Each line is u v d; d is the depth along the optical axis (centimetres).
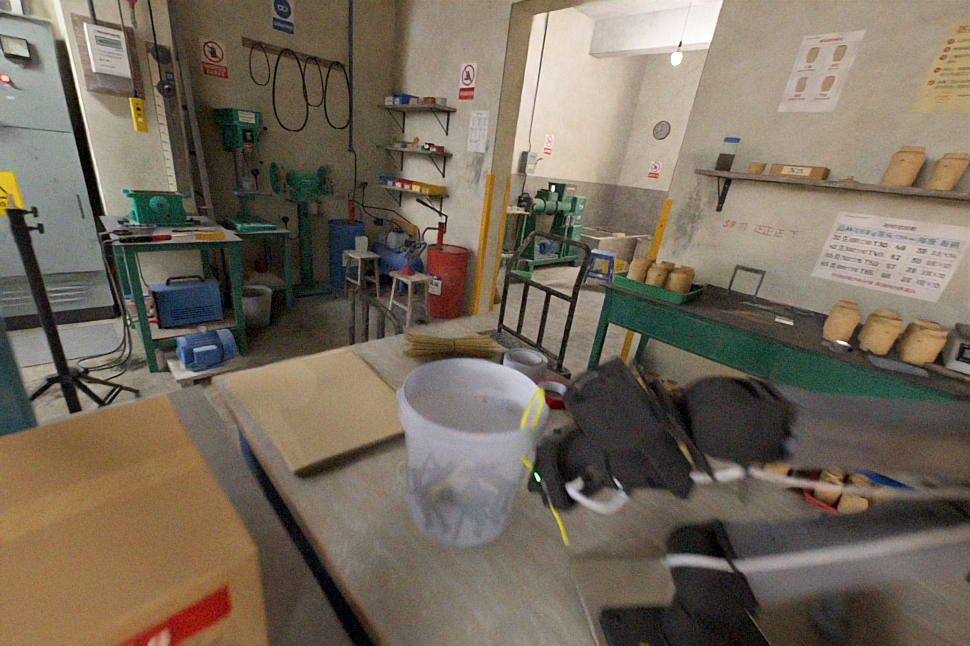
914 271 168.8
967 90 150.7
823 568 36.2
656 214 698.4
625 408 35.2
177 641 34.0
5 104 218.1
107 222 233.8
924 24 155.1
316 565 67.4
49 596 31.0
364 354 105.1
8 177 226.5
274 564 52.5
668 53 640.0
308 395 83.1
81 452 44.6
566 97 563.6
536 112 534.6
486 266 358.1
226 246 229.4
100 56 219.5
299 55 328.7
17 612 29.8
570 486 37.9
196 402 82.0
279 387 84.6
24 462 42.5
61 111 232.5
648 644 44.8
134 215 231.4
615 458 39.0
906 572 34.5
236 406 79.0
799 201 191.1
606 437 36.3
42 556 33.7
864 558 35.1
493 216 342.1
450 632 45.5
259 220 323.7
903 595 56.4
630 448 36.9
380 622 45.6
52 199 240.9
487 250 351.7
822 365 142.4
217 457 68.7
